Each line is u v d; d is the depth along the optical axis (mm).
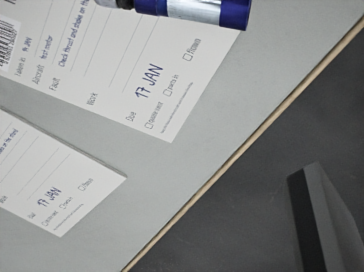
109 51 401
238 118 426
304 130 1737
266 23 369
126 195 505
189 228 2142
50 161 488
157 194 498
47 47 407
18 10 390
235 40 381
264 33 374
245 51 386
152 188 493
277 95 406
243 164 1875
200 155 458
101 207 522
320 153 1789
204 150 453
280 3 357
